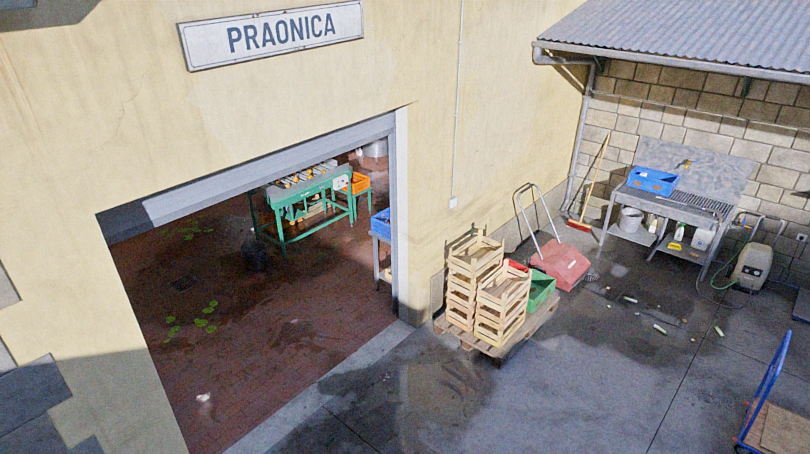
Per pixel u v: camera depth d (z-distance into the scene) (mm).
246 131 2741
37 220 2115
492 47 4317
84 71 2054
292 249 6374
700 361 4667
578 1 5263
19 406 2319
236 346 4880
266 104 2778
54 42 1943
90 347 2494
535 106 5363
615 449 3881
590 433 4006
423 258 4688
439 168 4352
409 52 3527
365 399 4314
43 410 2412
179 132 2453
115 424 2762
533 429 4042
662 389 4385
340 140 3734
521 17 4506
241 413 4197
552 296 5288
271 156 3290
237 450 3896
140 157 2351
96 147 2190
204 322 5182
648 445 3909
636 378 4495
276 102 2823
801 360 4669
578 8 5243
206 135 2568
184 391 4403
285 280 5804
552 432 4016
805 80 3541
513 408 4221
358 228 6816
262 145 2854
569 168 6842
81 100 2083
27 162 2014
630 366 4619
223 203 7477
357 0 2972
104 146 2214
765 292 5549
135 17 2127
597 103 6270
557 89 5638
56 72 1982
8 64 1859
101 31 2050
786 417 3863
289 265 6066
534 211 6335
